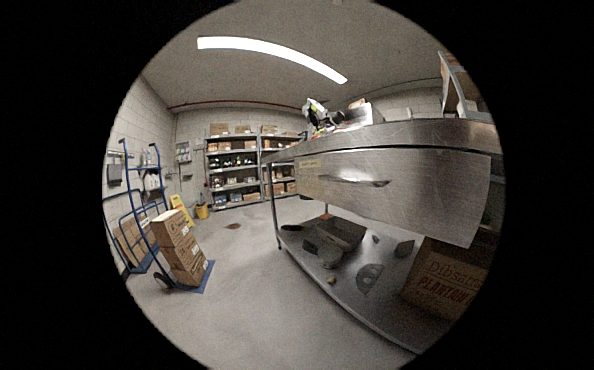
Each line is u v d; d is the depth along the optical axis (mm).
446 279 112
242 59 800
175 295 266
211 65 665
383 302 273
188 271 420
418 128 97
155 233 311
